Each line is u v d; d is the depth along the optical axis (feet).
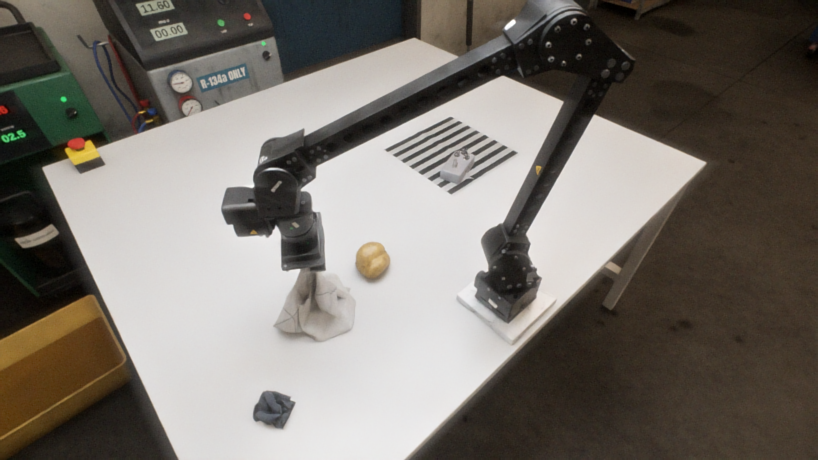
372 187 3.841
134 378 5.144
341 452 2.261
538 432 4.707
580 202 3.700
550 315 2.875
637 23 13.687
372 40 10.078
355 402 2.451
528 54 1.590
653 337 5.556
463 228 3.468
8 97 4.133
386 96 1.781
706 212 7.280
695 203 7.446
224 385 2.522
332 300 2.696
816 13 14.389
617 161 4.131
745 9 14.585
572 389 5.057
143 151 4.236
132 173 3.981
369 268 2.981
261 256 3.247
